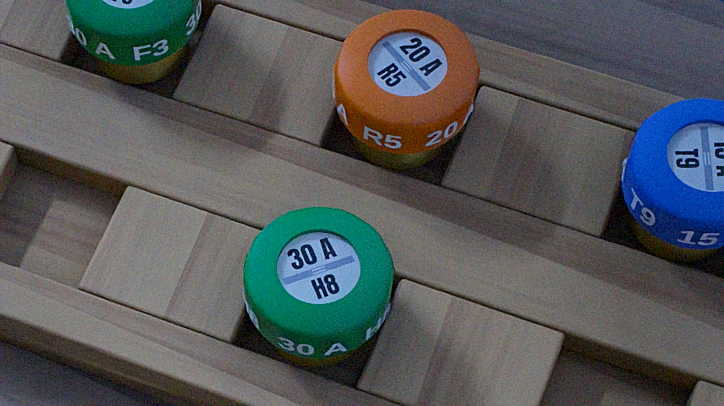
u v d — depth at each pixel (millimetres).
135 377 394
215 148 403
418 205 393
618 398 380
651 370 377
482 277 384
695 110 370
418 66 382
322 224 367
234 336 385
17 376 407
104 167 404
